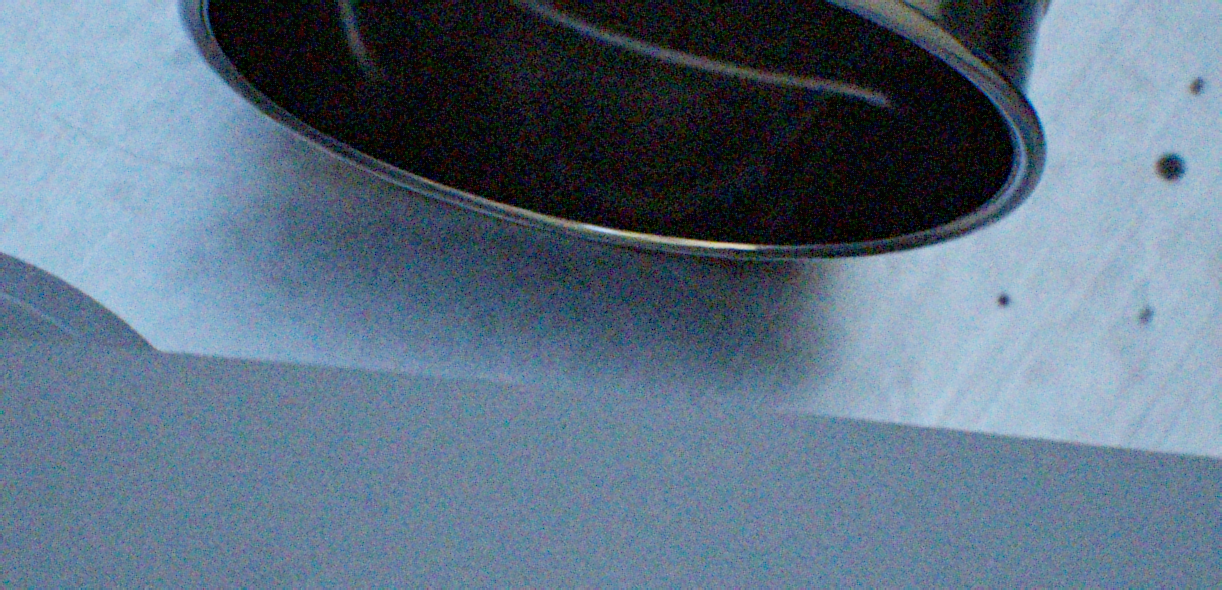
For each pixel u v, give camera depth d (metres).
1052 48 0.486
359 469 0.118
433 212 0.467
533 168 0.467
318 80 0.451
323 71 0.451
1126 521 0.121
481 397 0.125
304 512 0.115
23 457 0.117
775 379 0.468
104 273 0.459
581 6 0.474
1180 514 0.122
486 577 0.111
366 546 0.113
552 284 0.467
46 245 0.458
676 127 0.469
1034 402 0.473
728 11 0.473
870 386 0.470
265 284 0.461
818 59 0.466
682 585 0.112
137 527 0.113
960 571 0.116
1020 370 0.474
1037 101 0.484
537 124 0.468
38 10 0.467
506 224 0.468
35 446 0.118
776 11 0.471
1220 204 0.484
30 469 0.116
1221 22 0.491
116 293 0.458
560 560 0.113
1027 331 0.475
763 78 0.469
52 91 0.464
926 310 0.474
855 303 0.473
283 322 0.460
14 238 0.458
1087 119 0.484
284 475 0.117
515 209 0.465
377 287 0.464
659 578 0.113
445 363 0.462
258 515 0.114
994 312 0.475
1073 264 0.479
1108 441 0.473
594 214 0.466
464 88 0.466
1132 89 0.486
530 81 0.470
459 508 0.116
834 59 0.465
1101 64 0.487
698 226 0.464
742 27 0.472
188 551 0.111
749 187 0.464
